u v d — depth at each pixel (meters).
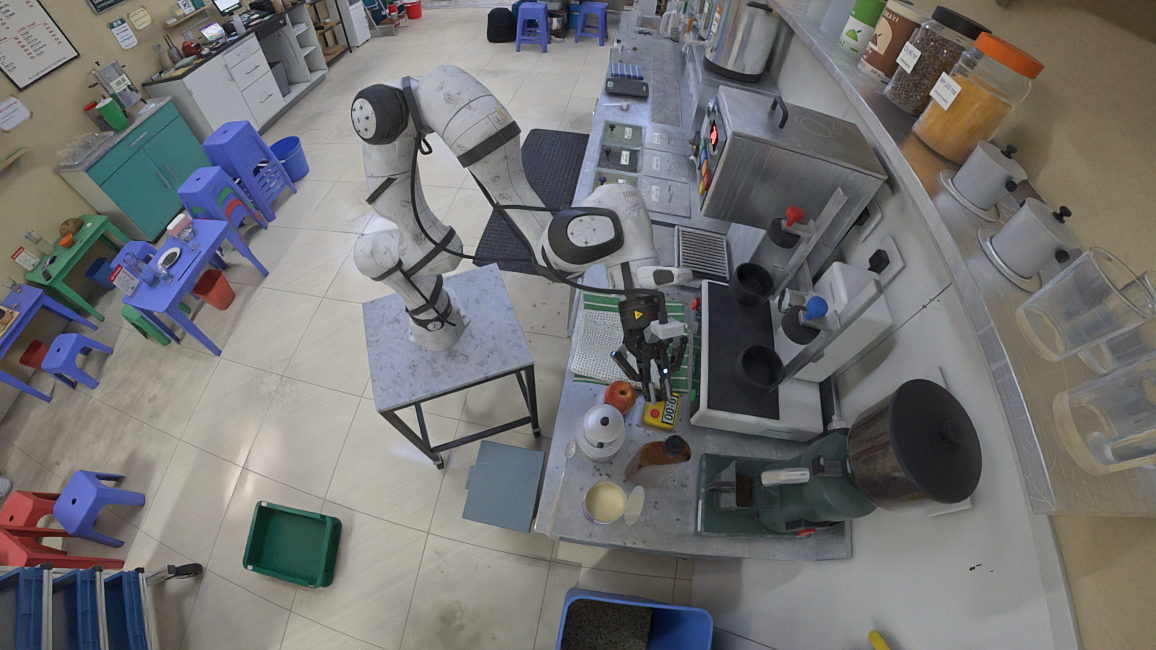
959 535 0.383
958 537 0.384
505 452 1.265
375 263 0.798
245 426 1.621
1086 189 0.269
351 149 2.776
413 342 1.110
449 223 2.319
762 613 0.830
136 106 1.985
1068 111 0.281
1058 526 0.263
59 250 1.646
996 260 0.286
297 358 1.824
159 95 2.107
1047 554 0.261
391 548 1.409
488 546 1.439
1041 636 0.238
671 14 1.939
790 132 0.637
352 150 2.768
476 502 1.178
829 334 0.542
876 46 0.478
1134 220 0.221
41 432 1.465
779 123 0.638
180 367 1.758
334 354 1.845
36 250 1.592
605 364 0.877
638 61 1.811
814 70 0.960
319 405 1.703
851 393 0.719
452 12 4.762
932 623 0.376
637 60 1.819
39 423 1.491
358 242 0.800
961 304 0.455
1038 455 0.187
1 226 1.364
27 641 0.545
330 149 2.791
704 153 0.796
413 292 0.902
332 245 2.226
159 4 1.902
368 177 0.692
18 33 1.167
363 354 1.851
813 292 0.653
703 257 1.021
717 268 1.008
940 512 0.419
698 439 0.814
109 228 1.843
